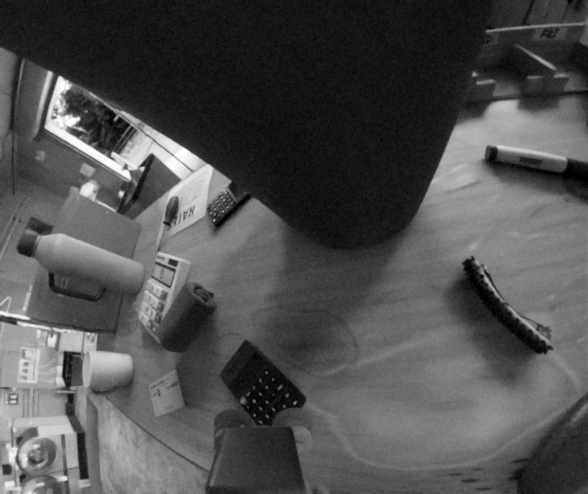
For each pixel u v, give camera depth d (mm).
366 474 115
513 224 100
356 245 172
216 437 107
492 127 116
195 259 317
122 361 329
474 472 70
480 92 114
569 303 61
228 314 245
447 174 144
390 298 153
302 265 210
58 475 1933
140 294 403
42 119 1977
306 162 83
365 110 53
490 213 114
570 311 59
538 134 82
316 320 185
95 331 388
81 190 3950
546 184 80
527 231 91
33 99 1439
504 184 107
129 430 1798
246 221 277
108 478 1892
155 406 275
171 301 295
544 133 77
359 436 131
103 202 4209
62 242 261
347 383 152
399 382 130
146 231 492
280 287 217
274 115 60
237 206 292
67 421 2884
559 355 59
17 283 3038
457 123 142
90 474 2313
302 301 198
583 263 55
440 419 102
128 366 333
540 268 81
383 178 89
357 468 120
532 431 56
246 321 228
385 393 133
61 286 325
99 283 336
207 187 367
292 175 94
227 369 212
